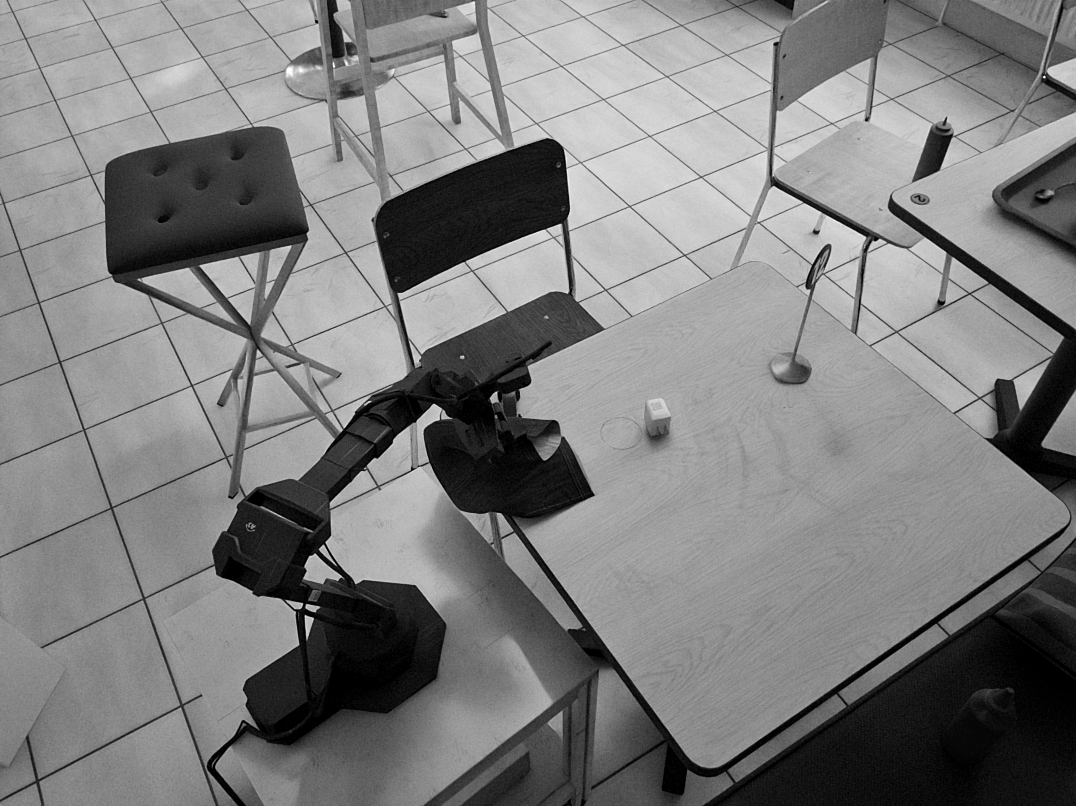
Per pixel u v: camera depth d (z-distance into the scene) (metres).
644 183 3.102
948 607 1.224
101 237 2.997
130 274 1.714
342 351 2.616
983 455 1.388
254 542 0.985
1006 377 2.474
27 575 2.156
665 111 3.393
